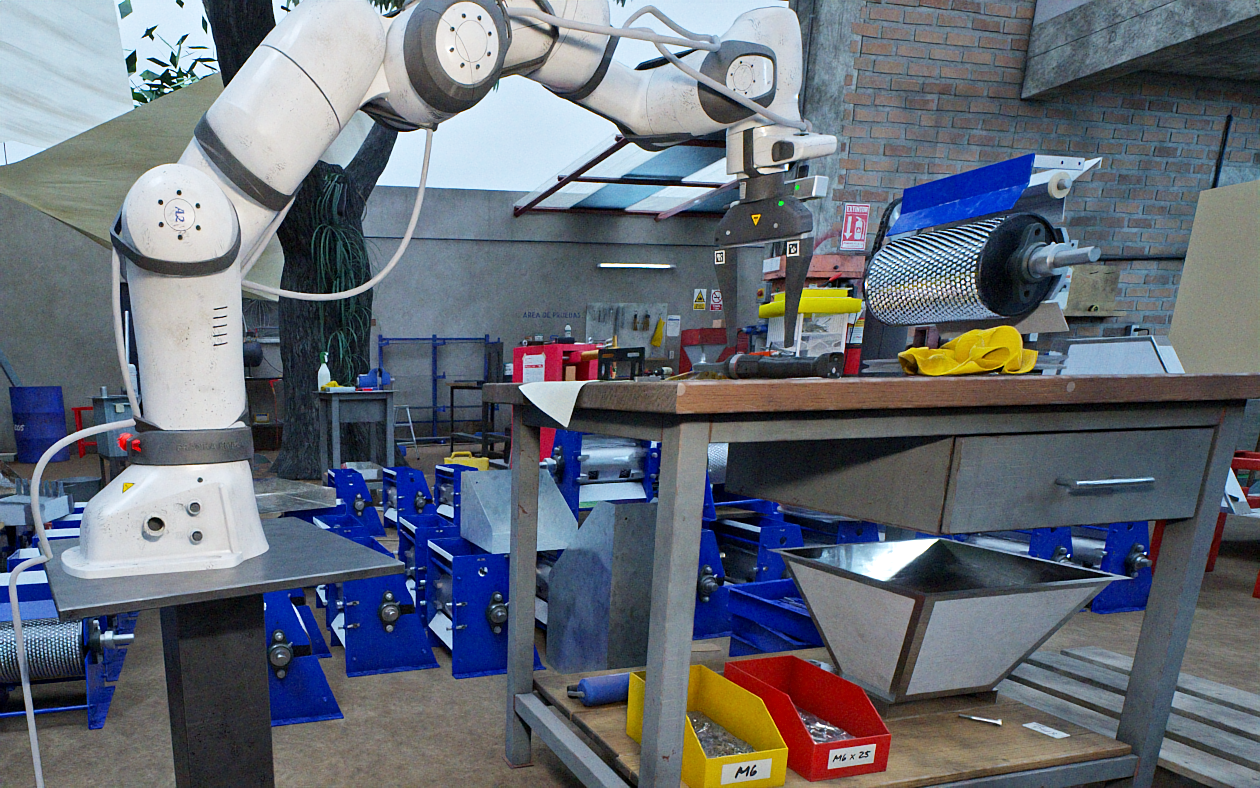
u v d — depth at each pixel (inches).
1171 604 51.71
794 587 94.50
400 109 32.33
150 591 27.85
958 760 52.33
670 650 43.04
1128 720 54.69
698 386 37.53
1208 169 233.46
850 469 52.14
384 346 416.07
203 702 33.88
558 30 31.68
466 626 88.78
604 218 427.07
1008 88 211.92
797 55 37.29
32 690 87.30
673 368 457.78
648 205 420.09
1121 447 47.04
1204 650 94.28
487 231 414.19
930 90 206.89
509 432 224.13
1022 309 53.45
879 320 61.60
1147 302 240.06
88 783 66.60
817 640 79.87
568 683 66.54
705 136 314.90
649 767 45.41
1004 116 213.86
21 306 371.94
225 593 28.38
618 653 78.91
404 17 30.16
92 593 27.71
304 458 273.71
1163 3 180.89
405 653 92.01
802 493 56.57
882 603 55.62
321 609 116.80
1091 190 225.79
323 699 78.68
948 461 45.14
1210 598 115.68
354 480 168.02
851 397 39.66
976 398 41.45
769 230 40.16
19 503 111.28
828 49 197.84
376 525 171.56
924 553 67.65
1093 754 53.45
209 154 30.34
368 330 282.49
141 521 30.78
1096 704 68.36
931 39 203.48
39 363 379.58
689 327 453.95
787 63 37.15
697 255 444.56
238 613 33.76
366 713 79.81
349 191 273.12
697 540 41.76
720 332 439.17
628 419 45.11
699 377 369.50
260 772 35.91
